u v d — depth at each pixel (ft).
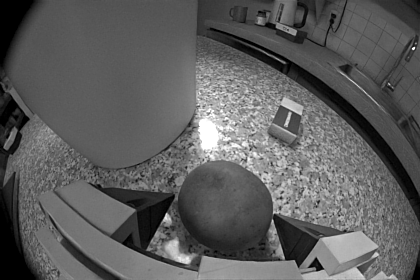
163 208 0.280
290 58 1.268
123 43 0.210
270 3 2.351
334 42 1.835
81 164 0.498
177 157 0.607
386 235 0.354
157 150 0.575
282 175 0.600
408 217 0.371
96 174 0.490
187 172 0.571
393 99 1.293
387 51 1.018
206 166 0.378
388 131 0.689
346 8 1.191
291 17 1.663
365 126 0.973
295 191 0.556
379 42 1.067
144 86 0.338
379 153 0.910
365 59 1.484
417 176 0.435
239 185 0.328
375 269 0.244
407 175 0.595
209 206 0.304
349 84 0.930
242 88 0.966
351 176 0.612
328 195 0.545
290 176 0.599
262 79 1.082
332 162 0.662
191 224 0.295
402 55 0.718
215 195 0.321
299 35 1.367
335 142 0.756
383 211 0.457
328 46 1.991
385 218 0.425
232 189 0.320
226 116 0.783
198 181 0.351
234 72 1.104
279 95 0.969
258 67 1.222
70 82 0.168
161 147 0.584
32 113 1.018
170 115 0.518
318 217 0.482
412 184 0.530
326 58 1.320
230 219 0.283
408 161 0.532
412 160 0.489
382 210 0.463
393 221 0.396
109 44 0.186
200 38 1.719
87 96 0.223
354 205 0.506
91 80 0.206
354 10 1.094
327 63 1.167
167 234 0.413
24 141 0.417
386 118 0.736
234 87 0.964
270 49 1.403
